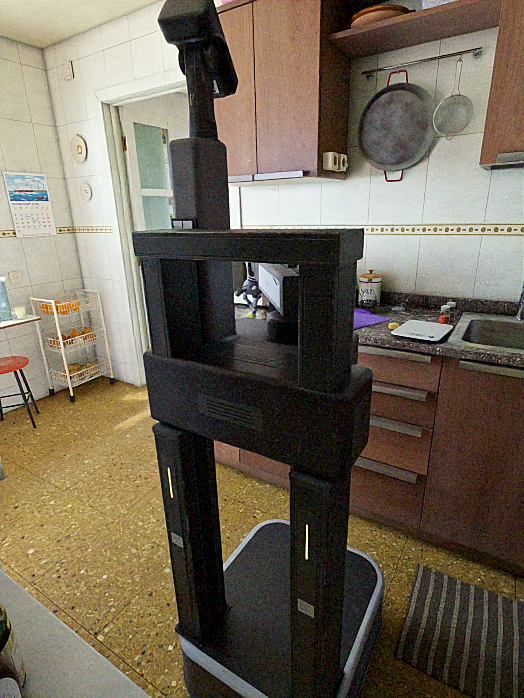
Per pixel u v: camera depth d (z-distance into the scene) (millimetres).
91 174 2881
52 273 3080
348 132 1872
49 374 3188
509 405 1317
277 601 1192
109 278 3119
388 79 1662
